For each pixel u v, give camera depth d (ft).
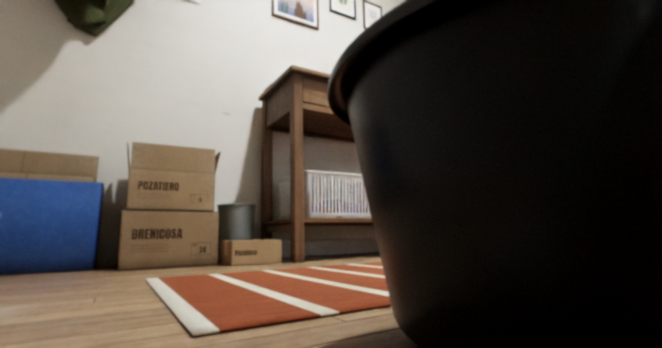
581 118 0.589
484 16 0.650
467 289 0.691
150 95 5.014
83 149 4.487
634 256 0.570
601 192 0.581
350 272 2.966
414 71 0.747
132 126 4.827
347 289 2.035
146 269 3.847
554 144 0.603
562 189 0.599
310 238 5.956
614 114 0.577
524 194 0.624
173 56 5.274
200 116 5.337
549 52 0.604
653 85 0.569
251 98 5.822
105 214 4.494
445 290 0.729
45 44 4.459
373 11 7.625
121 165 4.680
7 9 4.313
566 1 0.595
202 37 5.558
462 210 0.689
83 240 3.832
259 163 5.706
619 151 0.575
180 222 4.142
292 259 4.422
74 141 4.450
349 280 2.440
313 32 6.716
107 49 4.822
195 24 5.534
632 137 0.572
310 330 1.215
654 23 0.571
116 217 4.552
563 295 0.600
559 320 0.603
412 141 0.766
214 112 5.460
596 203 0.583
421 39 0.729
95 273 3.485
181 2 5.474
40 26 4.463
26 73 4.308
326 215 4.828
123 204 4.617
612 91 0.578
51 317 1.505
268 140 5.599
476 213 0.672
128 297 1.986
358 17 7.397
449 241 0.713
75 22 4.582
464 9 0.669
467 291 0.691
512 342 0.641
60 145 4.367
